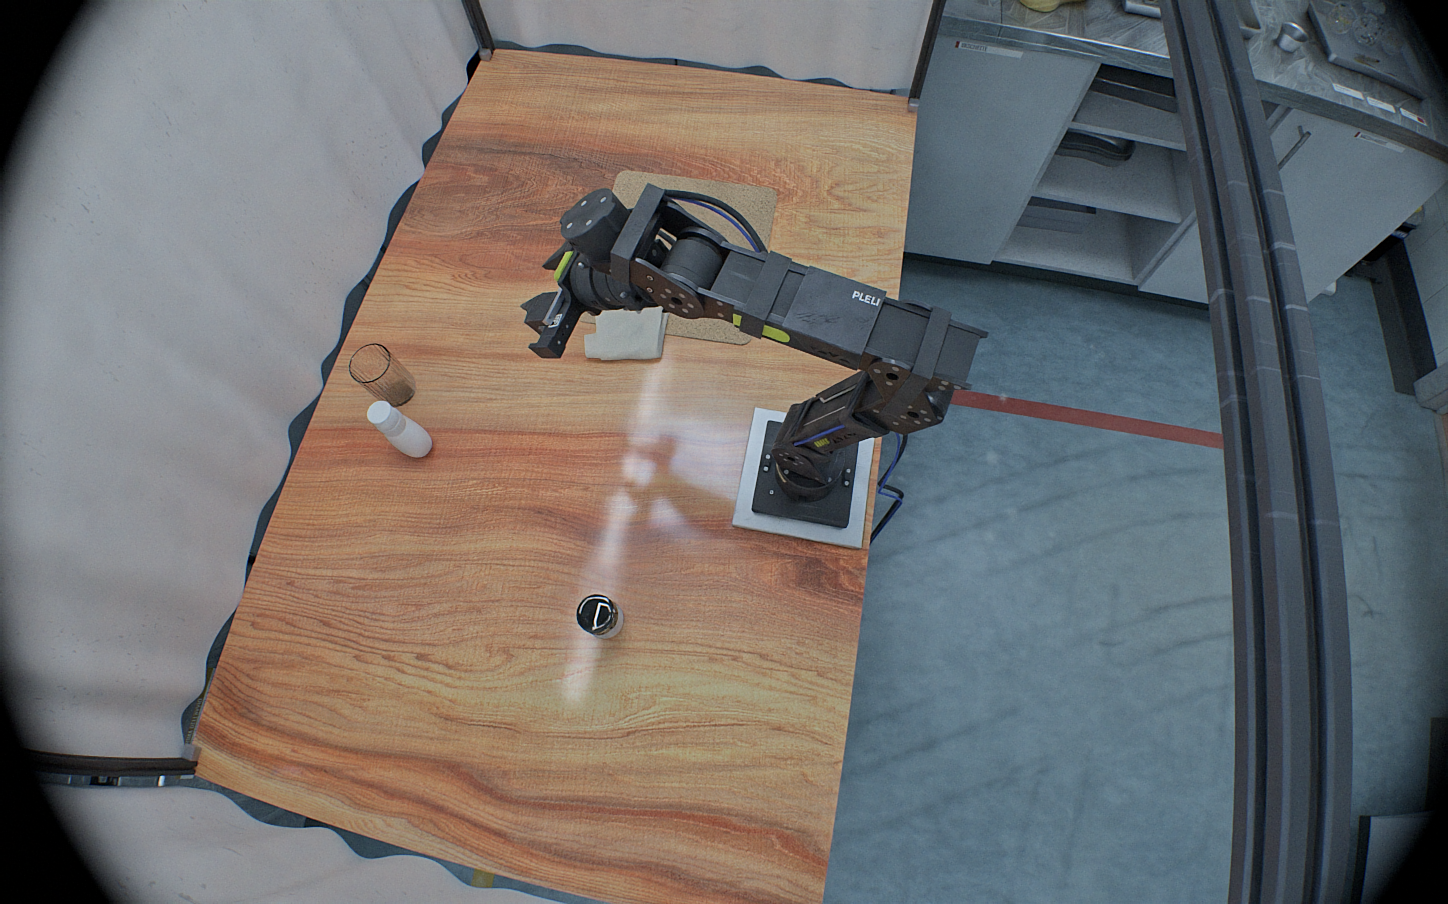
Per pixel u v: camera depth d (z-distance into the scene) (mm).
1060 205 1992
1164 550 1782
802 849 836
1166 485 1850
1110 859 1501
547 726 891
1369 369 1993
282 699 897
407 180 1221
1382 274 2136
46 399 620
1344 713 137
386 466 1027
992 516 1819
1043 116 1476
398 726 888
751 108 1300
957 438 1904
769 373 1086
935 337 585
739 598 954
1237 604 163
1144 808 1542
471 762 872
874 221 1198
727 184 1224
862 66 1272
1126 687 1651
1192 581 1749
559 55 1361
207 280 818
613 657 925
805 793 861
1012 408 1937
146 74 669
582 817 849
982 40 1299
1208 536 1795
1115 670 1667
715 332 1110
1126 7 1275
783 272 614
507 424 1053
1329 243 1607
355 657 921
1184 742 1597
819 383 1080
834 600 953
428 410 1062
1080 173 1757
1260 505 161
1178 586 1745
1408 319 2030
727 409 1063
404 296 1142
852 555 977
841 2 1174
